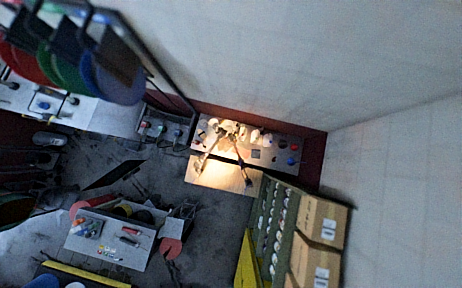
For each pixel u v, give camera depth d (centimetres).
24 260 273.7
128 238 197.1
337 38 57.5
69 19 79.4
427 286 64.1
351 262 100.3
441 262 61.9
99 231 198.4
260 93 116.7
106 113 173.6
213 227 280.2
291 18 54.6
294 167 207.8
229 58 85.2
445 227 63.2
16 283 268.1
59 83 91.1
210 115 220.0
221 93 135.6
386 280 78.8
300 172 204.2
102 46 75.7
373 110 99.7
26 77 93.8
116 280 267.7
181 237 201.8
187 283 266.4
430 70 60.7
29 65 86.9
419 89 71.9
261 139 214.0
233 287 265.0
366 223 96.9
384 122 102.1
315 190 160.2
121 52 86.9
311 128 166.3
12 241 278.7
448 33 46.8
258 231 227.0
